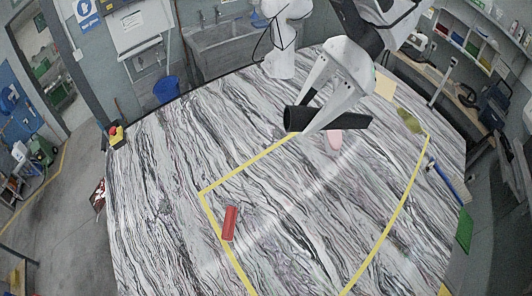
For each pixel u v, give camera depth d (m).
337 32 1.981
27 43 1.455
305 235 0.453
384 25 0.157
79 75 0.943
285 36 0.741
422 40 1.206
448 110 1.144
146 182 0.535
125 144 0.634
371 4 0.146
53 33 0.576
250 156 0.608
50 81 2.647
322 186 0.541
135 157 0.595
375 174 0.562
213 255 0.418
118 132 0.603
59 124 1.652
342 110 0.236
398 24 0.151
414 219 0.449
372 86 0.196
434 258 0.357
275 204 0.508
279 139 0.653
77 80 0.947
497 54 0.596
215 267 0.399
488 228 0.478
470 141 1.212
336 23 1.923
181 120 0.714
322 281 0.378
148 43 1.186
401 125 0.719
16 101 0.758
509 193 0.380
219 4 1.510
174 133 0.670
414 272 0.349
